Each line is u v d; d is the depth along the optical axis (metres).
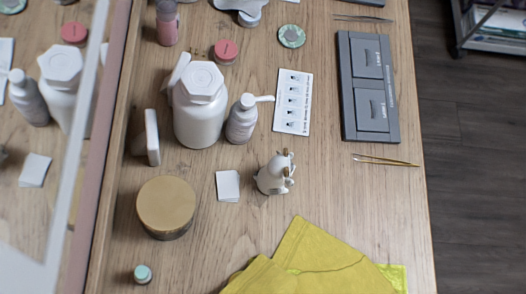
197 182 0.738
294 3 0.895
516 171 1.772
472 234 1.650
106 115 0.650
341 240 0.739
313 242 0.728
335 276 0.710
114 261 0.677
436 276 1.575
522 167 1.782
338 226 0.747
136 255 0.684
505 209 1.706
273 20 0.874
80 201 0.544
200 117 0.649
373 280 0.717
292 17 0.883
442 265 1.592
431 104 1.824
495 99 1.879
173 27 0.773
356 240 0.743
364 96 0.825
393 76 0.869
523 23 1.840
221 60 0.807
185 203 0.645
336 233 0.742
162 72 0.799
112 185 0.657
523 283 1.613
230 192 0.735
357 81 0.838
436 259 1.597
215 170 0.750
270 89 0.819
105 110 0.640
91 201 0.605
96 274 0.610
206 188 0.737
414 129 0.834
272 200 0.746
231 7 0.848
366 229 0.752
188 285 0.680
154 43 0.817
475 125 1.819
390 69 0.859
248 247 0.713
